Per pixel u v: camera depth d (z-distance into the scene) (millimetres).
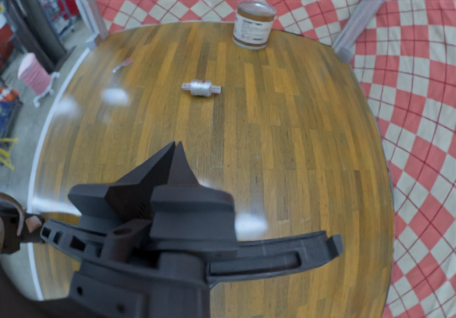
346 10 264
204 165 236
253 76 301
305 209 234
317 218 232
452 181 110
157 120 248
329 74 347
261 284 193
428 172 174
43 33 671
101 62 278
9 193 605
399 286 169
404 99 226
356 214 242
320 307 184
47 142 203
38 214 158
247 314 175
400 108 243
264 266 60
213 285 52
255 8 250
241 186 234
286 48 354
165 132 244
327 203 242
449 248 81
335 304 186
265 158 251
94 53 288
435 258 107
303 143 268
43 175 183
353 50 355
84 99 243
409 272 160
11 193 619
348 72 372
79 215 182
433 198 153
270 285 194
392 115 272
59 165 197
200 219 52
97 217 58
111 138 229
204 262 57
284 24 368
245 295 186
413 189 212
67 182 193
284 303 185
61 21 1744
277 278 198
